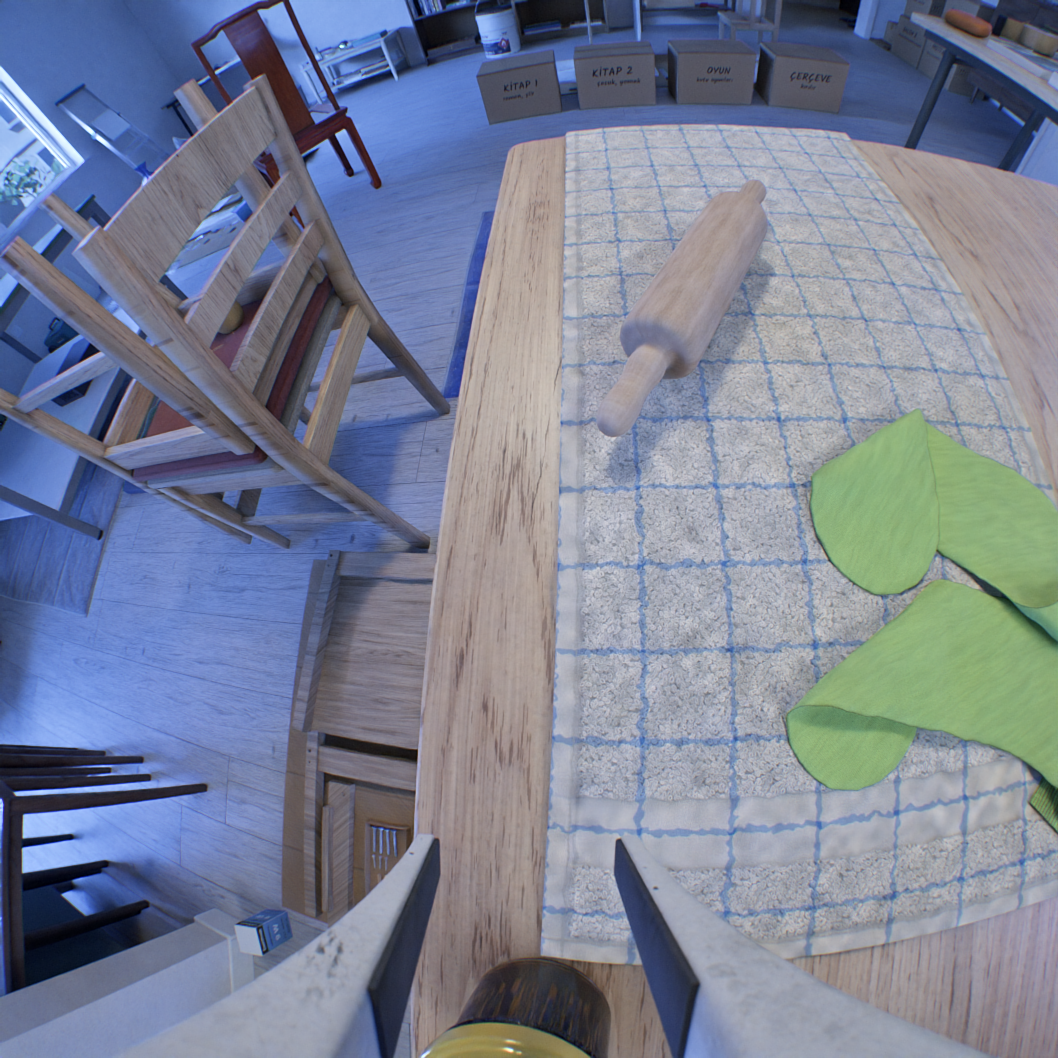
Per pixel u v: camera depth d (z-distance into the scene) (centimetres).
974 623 14.7
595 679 17.5
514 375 24.0
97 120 190.3
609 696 17.1
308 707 86.6
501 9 219.9
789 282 23.0
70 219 48.0
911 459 17.0
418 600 95.4
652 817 15.1
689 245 19.8
